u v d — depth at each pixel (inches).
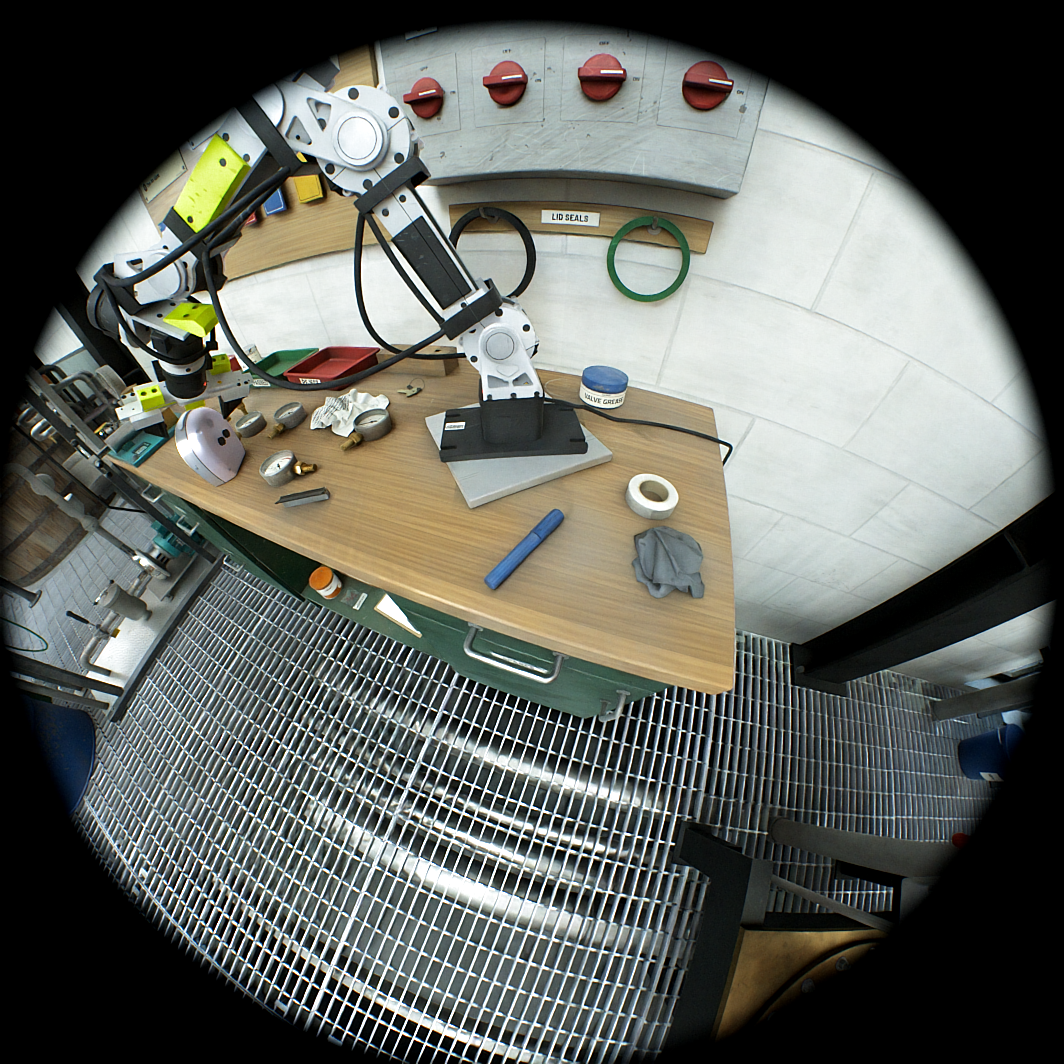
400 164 6.24
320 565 46.71
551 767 48.25
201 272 7.26
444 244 8.68
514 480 15.40
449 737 50.74
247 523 14.91
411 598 13.63
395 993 25.68
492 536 14.19
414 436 18.66
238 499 15.80
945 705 32.82
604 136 8.88
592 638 11.51
